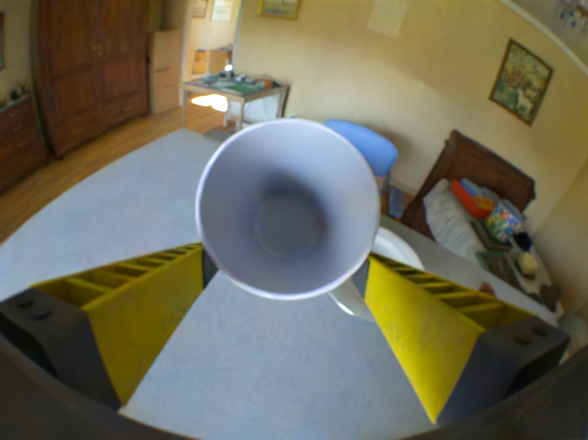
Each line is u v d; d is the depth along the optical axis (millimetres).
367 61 1906
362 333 368
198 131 2591
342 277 94
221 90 1767
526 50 1020
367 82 2039
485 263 1005
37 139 1376
